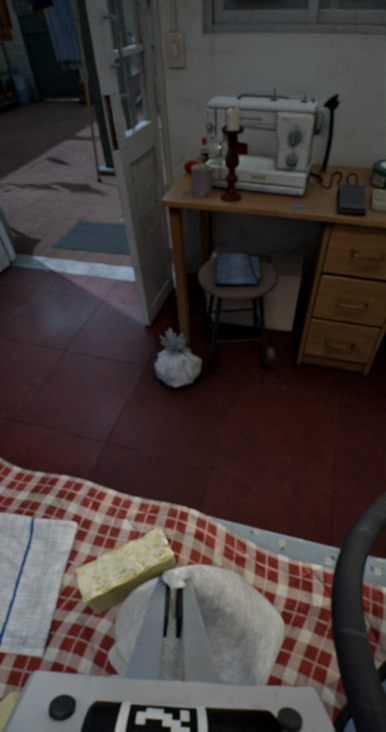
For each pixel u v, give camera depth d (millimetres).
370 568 396
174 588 168
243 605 241
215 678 117
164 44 1417
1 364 1840
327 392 1670
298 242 1866
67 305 2168
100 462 1450
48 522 426
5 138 4817
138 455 1469
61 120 5398
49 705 82
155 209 1804
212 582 208
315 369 1770
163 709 72
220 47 1381
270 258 1801
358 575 83
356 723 56
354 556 88
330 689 325
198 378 1747
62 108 5999
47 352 1893
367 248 1305
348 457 1441
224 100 1240
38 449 1496
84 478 1404
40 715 81
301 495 1339
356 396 1650
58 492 464
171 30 1379
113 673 337
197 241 2011
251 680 262
